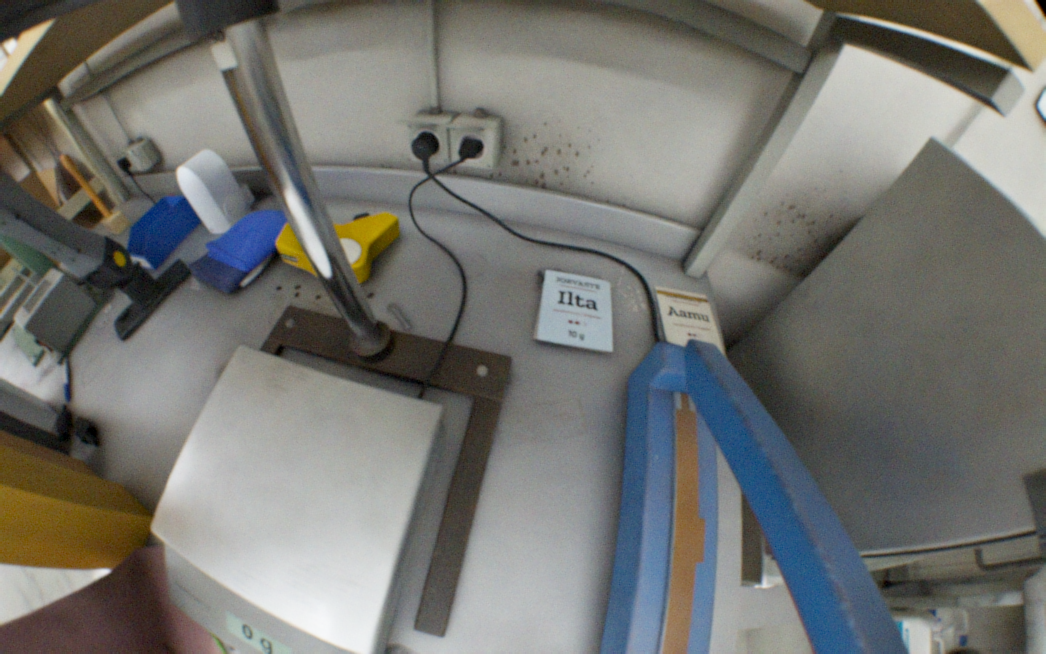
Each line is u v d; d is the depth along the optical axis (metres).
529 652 0.219
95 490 0.170
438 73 0.364
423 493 0.266
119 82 0.311
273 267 0.444
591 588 0.255
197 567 0.168
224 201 0.452
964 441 0.111
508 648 0.220
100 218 0.643
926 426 0.150
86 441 0.232
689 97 0.324
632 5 0.217
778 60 0.211
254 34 0.091
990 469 0.084
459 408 0.349
